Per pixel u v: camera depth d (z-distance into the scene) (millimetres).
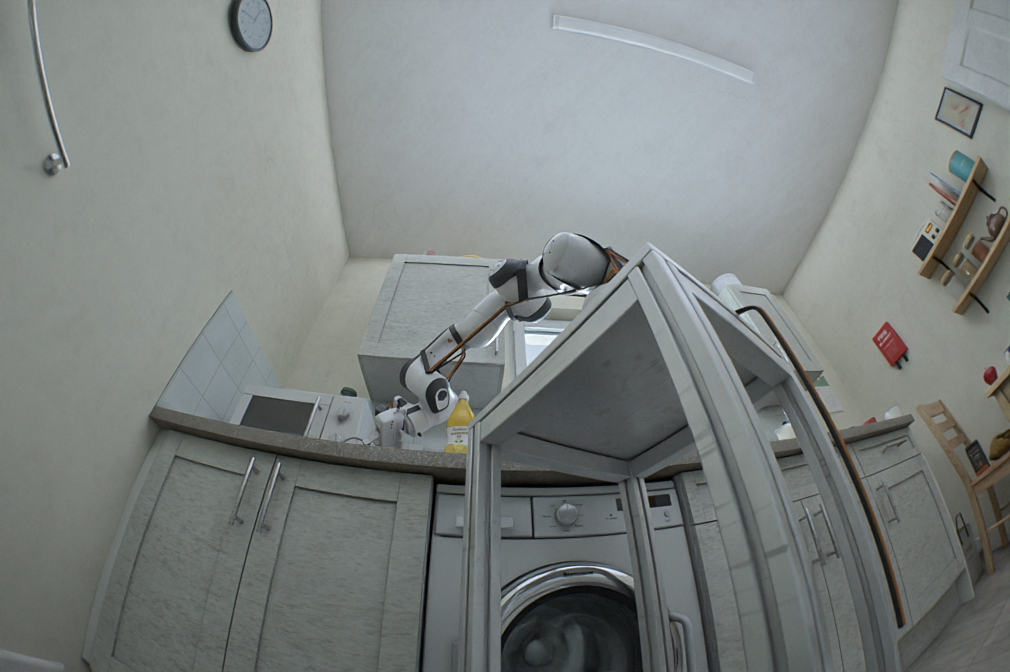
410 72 1545
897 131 1105
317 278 1865
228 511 611
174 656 337
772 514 142
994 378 460
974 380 710
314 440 733
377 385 1453
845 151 1550
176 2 479
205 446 707
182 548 517
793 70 1293
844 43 1051
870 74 1114
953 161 690
